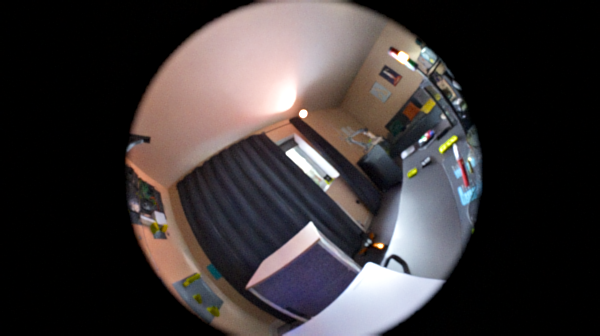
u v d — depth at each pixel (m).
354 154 2.124
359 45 1.064
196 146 0.939
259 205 1.047
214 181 0.994
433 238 0.113
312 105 2.259
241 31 0.277
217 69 0.496
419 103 1.304
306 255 0.341
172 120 0.460
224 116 1.016
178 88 0.314
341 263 0.331
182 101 0.443
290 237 0.992
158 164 0.503
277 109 1.644
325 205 1.288
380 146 1.367
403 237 0.223
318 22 0.448
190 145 0.848
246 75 0.789
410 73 1.042
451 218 0.085
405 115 1.803
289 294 0.279
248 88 0.958
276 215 1.082
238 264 0.689
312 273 0.318
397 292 0.068
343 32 0.682
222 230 0.798
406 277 0.083
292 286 0.295
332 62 1.335
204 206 0.845
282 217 1.077
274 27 0.389
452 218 0.082
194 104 0.584
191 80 0.373
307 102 2.041
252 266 0.724
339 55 1.218
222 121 1.045
